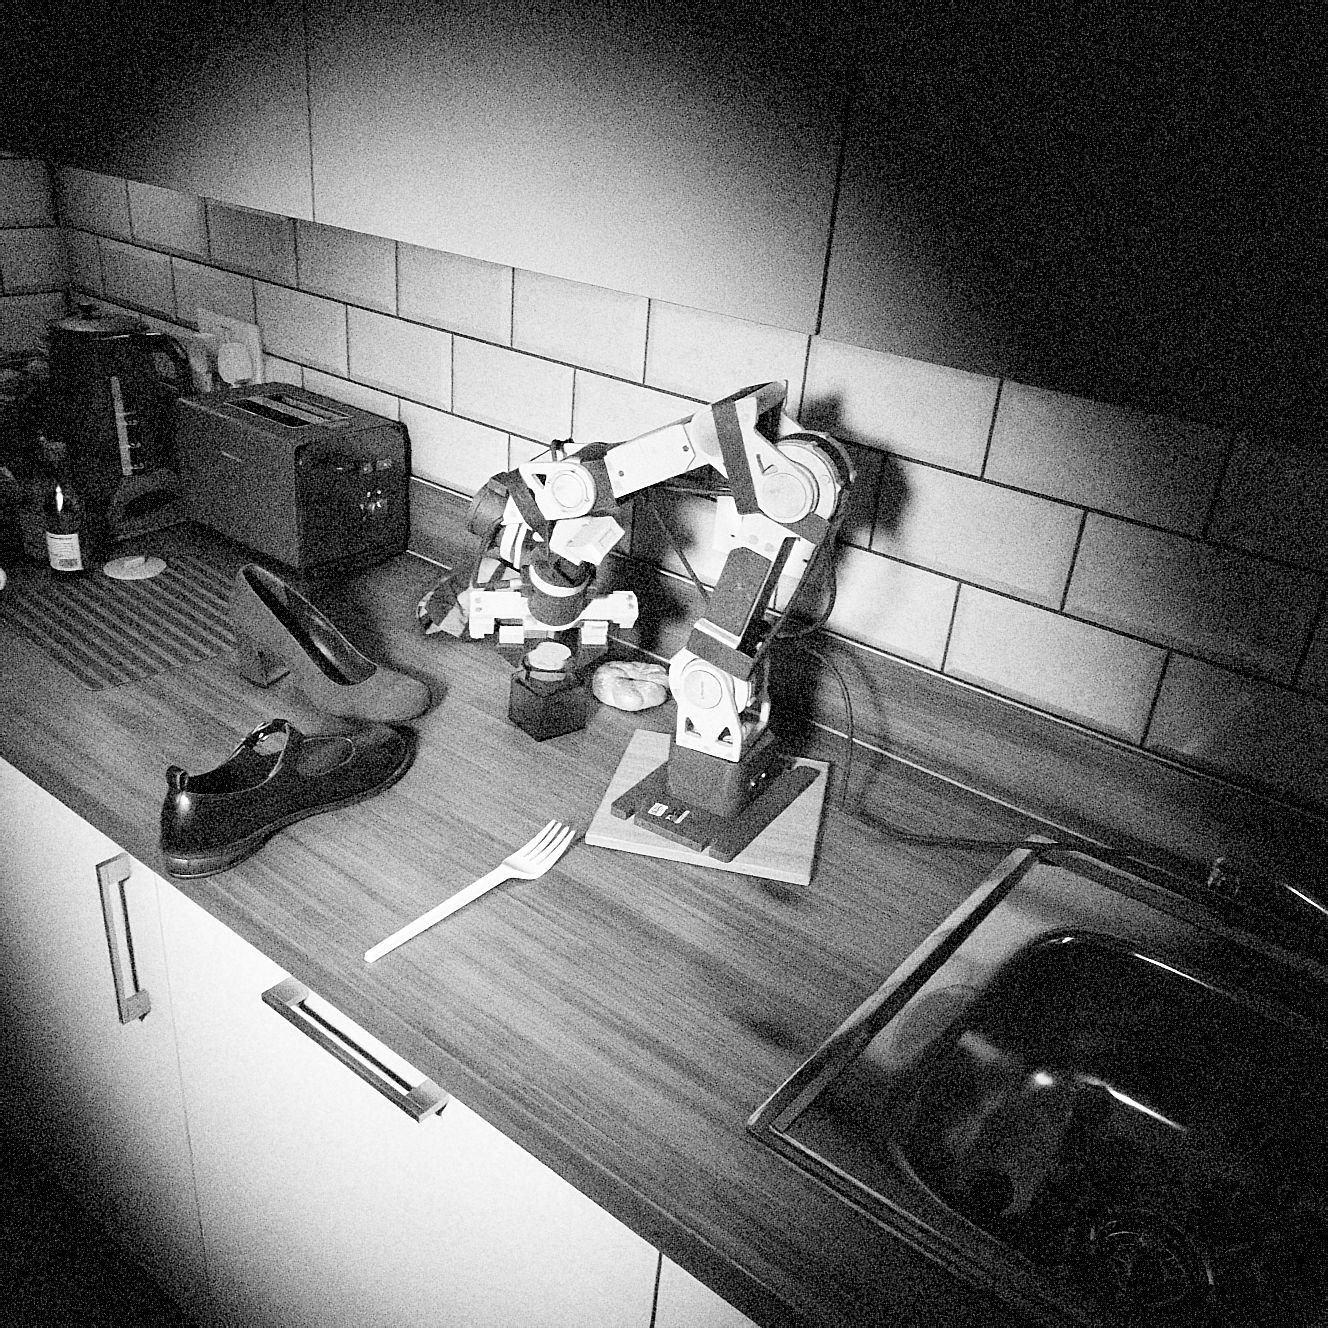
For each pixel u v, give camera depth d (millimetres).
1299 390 611
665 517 1394
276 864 1042
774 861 1084
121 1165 1448
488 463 1548
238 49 1024
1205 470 1016
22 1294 1636
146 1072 1303
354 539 1583
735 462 986
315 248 1626
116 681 1297
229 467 1563
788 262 766
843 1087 871
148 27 1090
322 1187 1118
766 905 1046
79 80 1181
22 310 1995
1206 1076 1031
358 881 1031
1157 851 1137
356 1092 1018
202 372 1816
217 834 1007
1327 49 561
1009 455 1117
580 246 865
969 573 1180
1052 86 639
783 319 781
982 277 693
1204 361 634
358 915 992
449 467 1596
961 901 1073
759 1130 819
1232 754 1075
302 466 1479
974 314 703
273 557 1568
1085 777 1159
